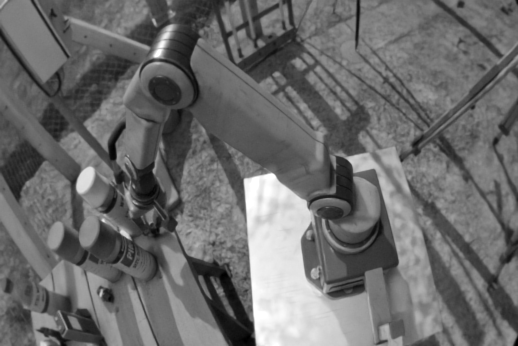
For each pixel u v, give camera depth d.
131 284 0.623
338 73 1.851
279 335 0.660
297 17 2.258
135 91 0.291
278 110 0.323
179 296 0.590
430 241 1.213
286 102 1.818
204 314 0.561
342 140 1.598
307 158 0.346
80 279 0.655
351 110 1.684
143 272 0.584
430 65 1.733
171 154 1.820
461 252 1.135
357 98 1.718
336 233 0.496
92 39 1.427
